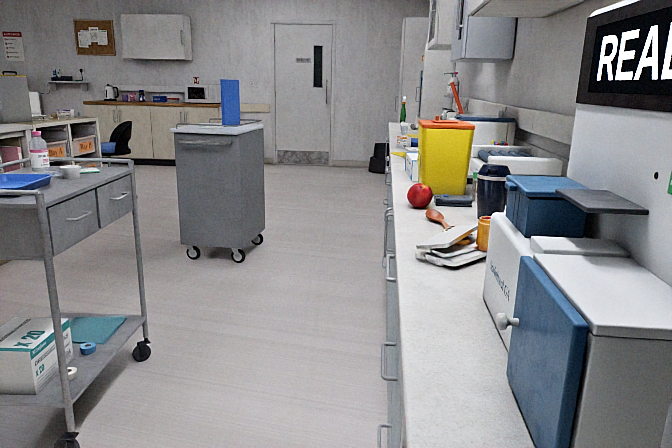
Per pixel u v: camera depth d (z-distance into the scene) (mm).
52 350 1774
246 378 2194
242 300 2975
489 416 518
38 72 7877
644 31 527
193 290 3102
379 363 2335
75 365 1867
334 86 7535
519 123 2316
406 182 1750
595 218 634
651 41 512
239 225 3464
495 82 3101
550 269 499
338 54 7412
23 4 7629
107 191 1883
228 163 3363
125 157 7513
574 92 1794
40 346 1703
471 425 503
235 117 3683
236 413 1962
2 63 7891
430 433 490
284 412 1974
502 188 1229
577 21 1795
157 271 3396
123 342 2042
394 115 7566
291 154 7872
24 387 1679
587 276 482
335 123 7674
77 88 7887
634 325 384
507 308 645
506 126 2342
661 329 381
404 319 727
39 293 3011
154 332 2576
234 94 3636
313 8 7279
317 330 2634
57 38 7715
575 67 1795
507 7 1884
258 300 2980
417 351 641
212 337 2539
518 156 1839
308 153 7844
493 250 738
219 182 3407
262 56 7515
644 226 515
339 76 7491
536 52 2274
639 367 391
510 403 540
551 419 429
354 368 2289
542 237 587
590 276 482
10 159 3491
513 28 2626
